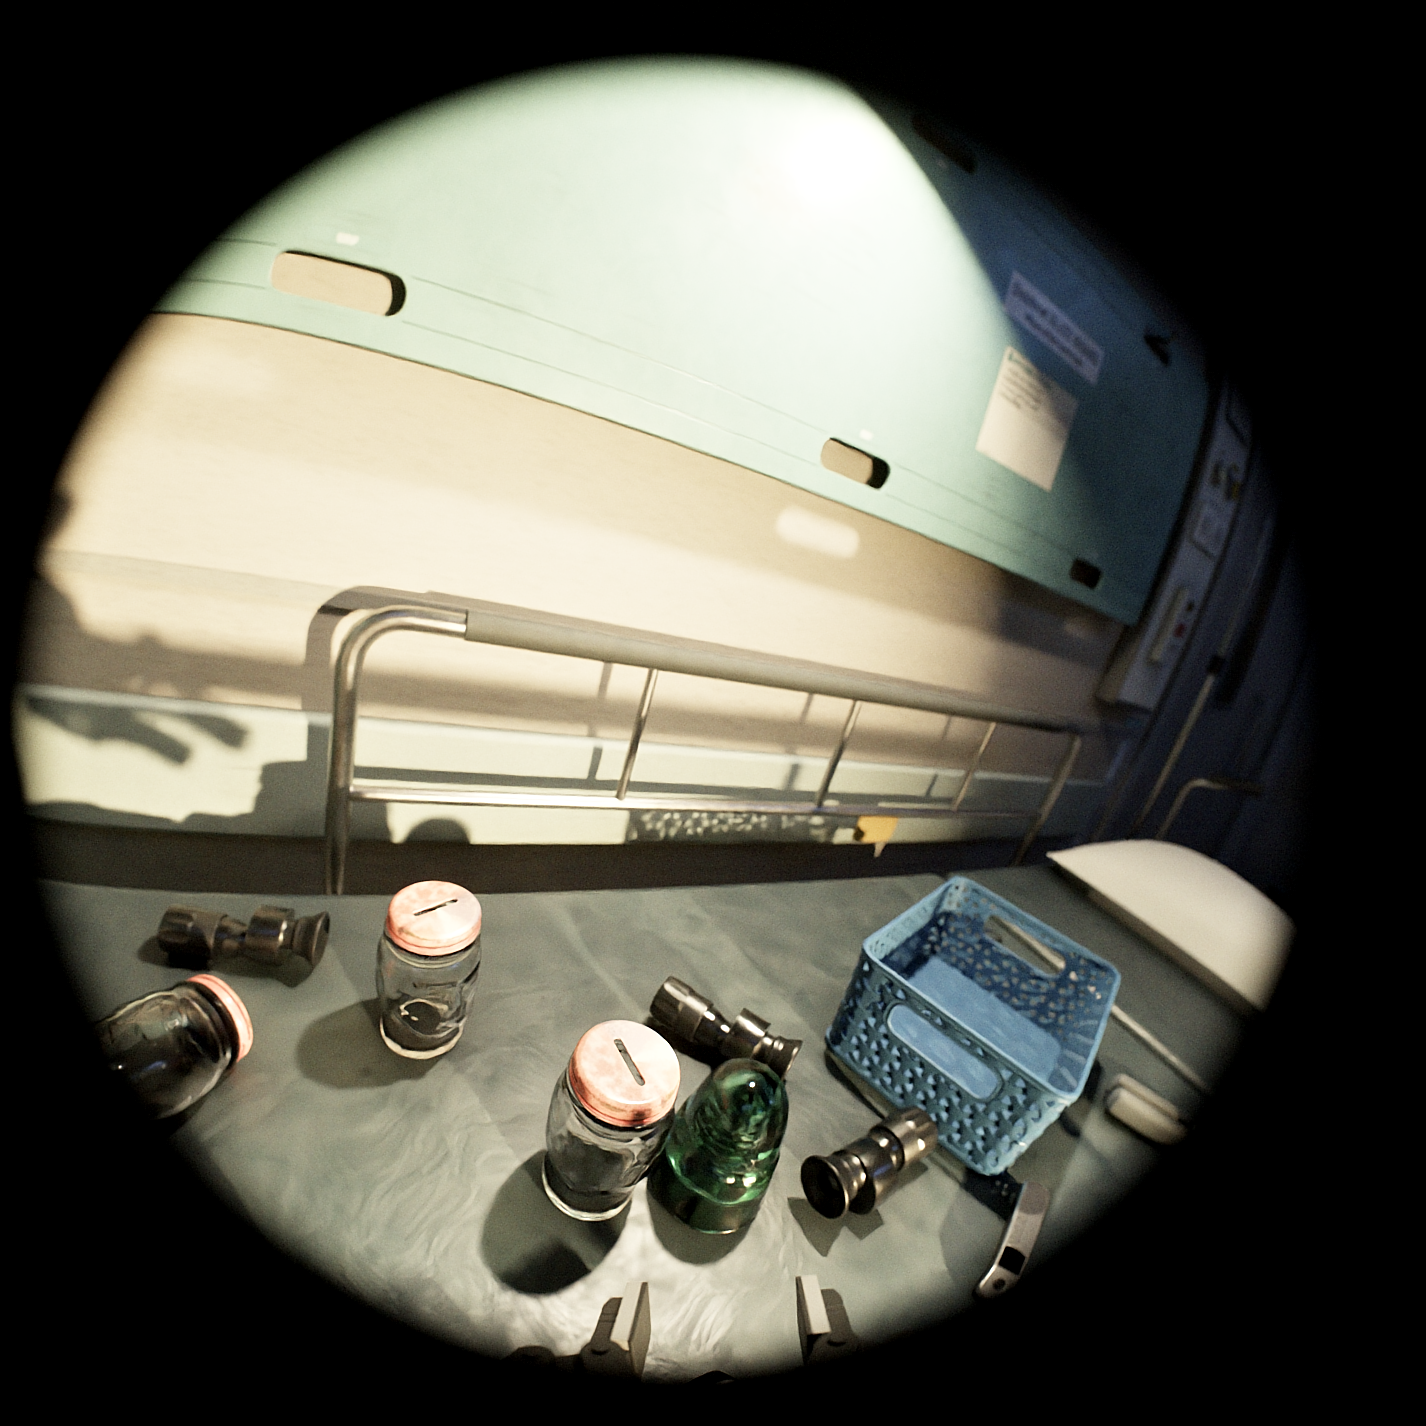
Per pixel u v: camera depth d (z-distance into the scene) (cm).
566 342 53.7
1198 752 169.3
